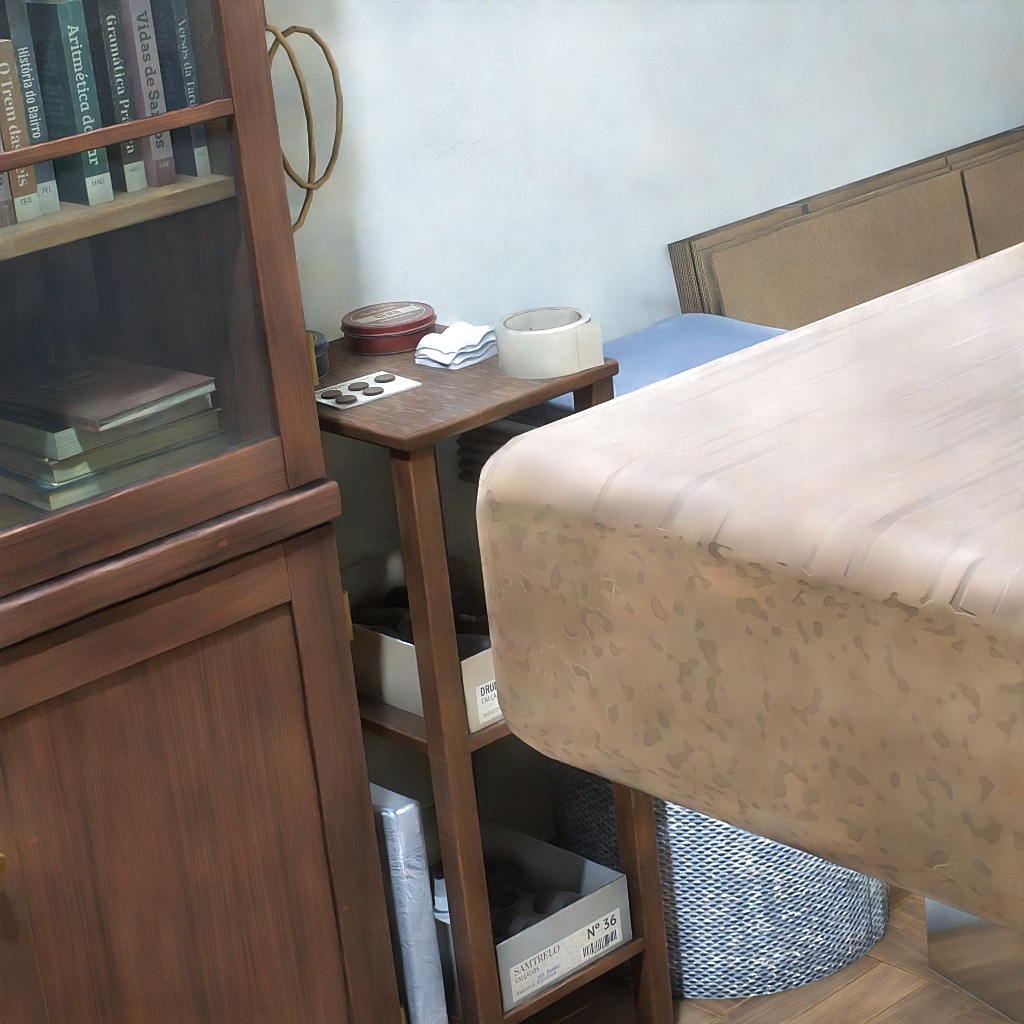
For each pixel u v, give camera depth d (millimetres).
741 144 3131
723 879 2797
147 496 2185
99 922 2242
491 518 138
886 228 3229
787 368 146
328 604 2350
